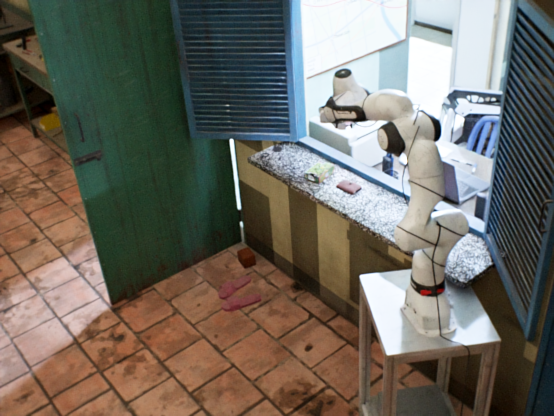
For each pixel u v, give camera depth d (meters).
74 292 3.967
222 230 4.105
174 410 3.169
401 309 2.330
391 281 2.471
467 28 4.887
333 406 3.120
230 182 3.980
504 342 2.697
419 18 7.353
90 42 3.087
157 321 3.702
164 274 3.965
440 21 7.149
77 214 4.694
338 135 3.334
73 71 3.095
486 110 4.390
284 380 3.275
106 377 3.381
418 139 2.093
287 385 3.247
